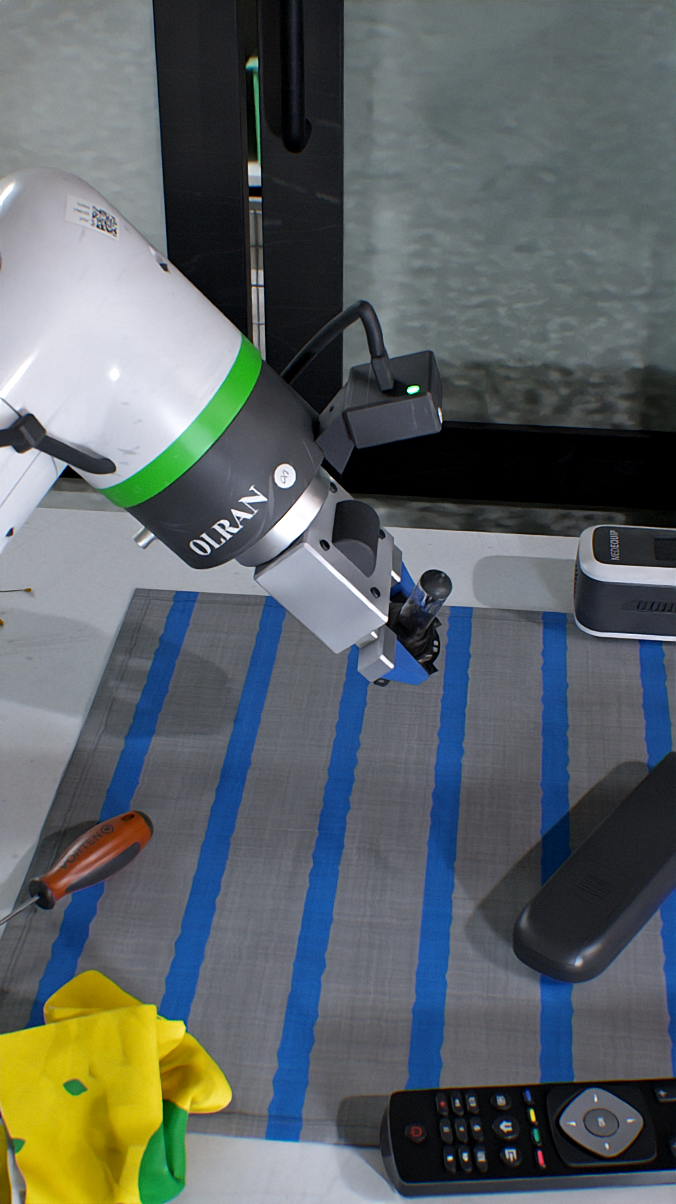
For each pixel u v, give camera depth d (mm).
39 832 901
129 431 754
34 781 937
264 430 778
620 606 1027
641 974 812
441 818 909
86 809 915
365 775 940
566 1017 789
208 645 1048
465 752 957
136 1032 705
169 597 1094
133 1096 695
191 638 1054
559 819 908
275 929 838
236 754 956
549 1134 709
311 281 1333
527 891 861
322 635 839
